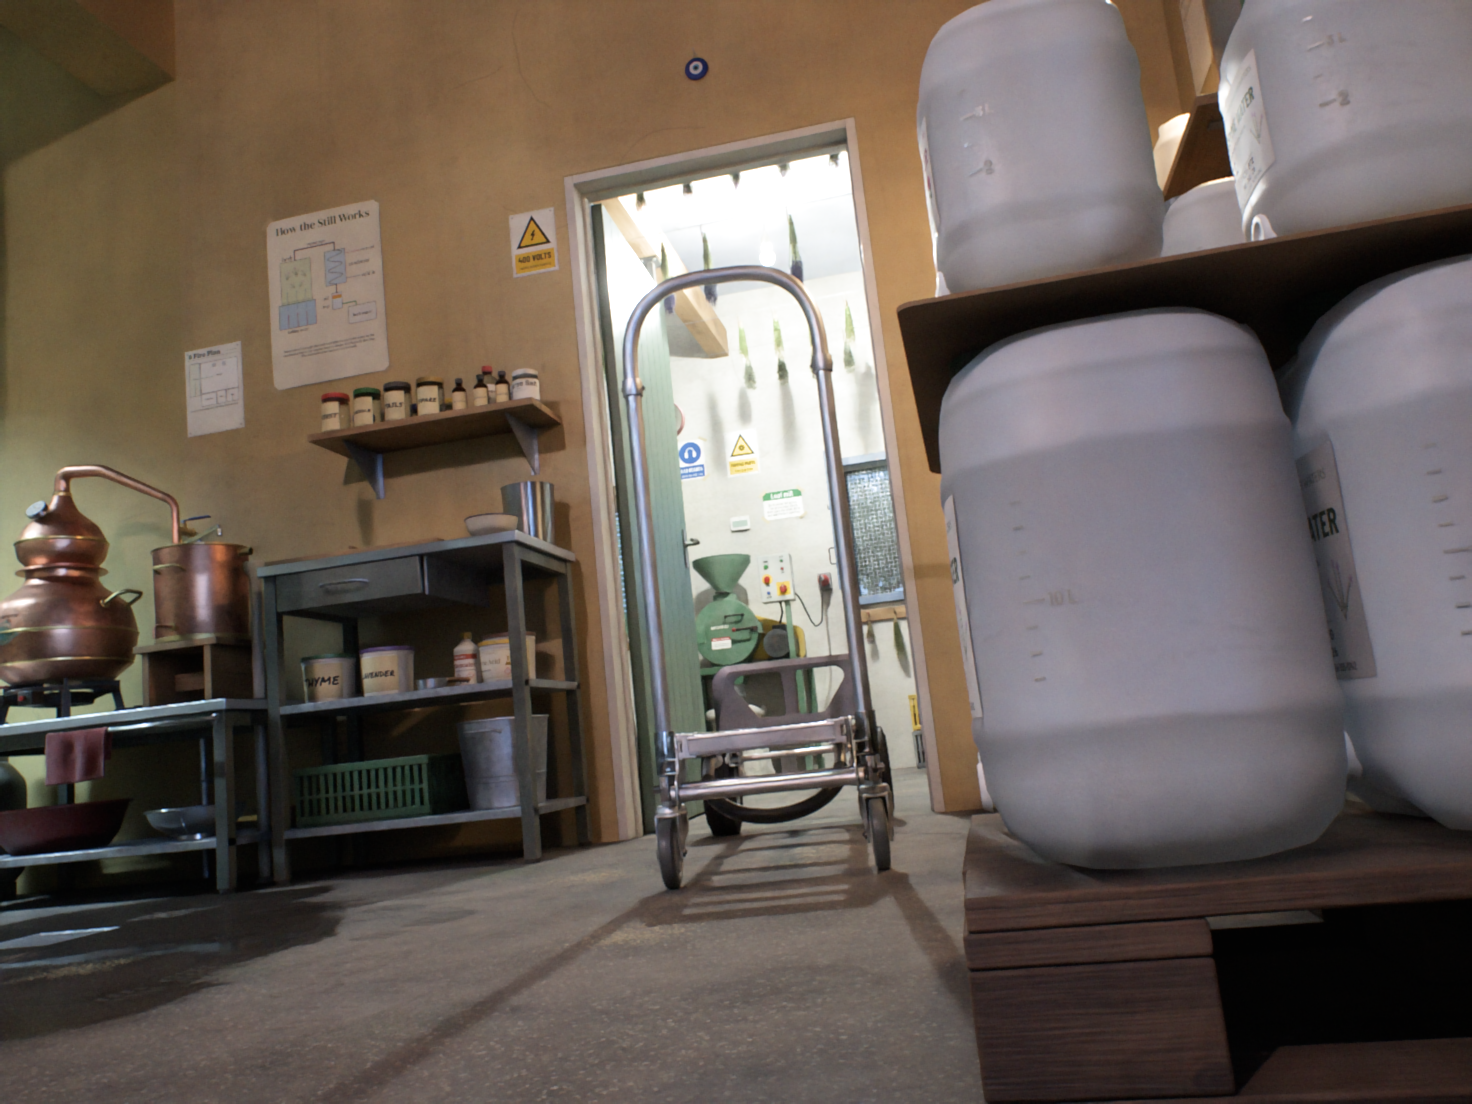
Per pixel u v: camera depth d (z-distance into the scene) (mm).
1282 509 734
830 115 3517
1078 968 687
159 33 4007
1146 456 736
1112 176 772
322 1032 1184
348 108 3892
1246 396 744
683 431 7073
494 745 3046
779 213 6103
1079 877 743
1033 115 787
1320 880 666
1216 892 677
